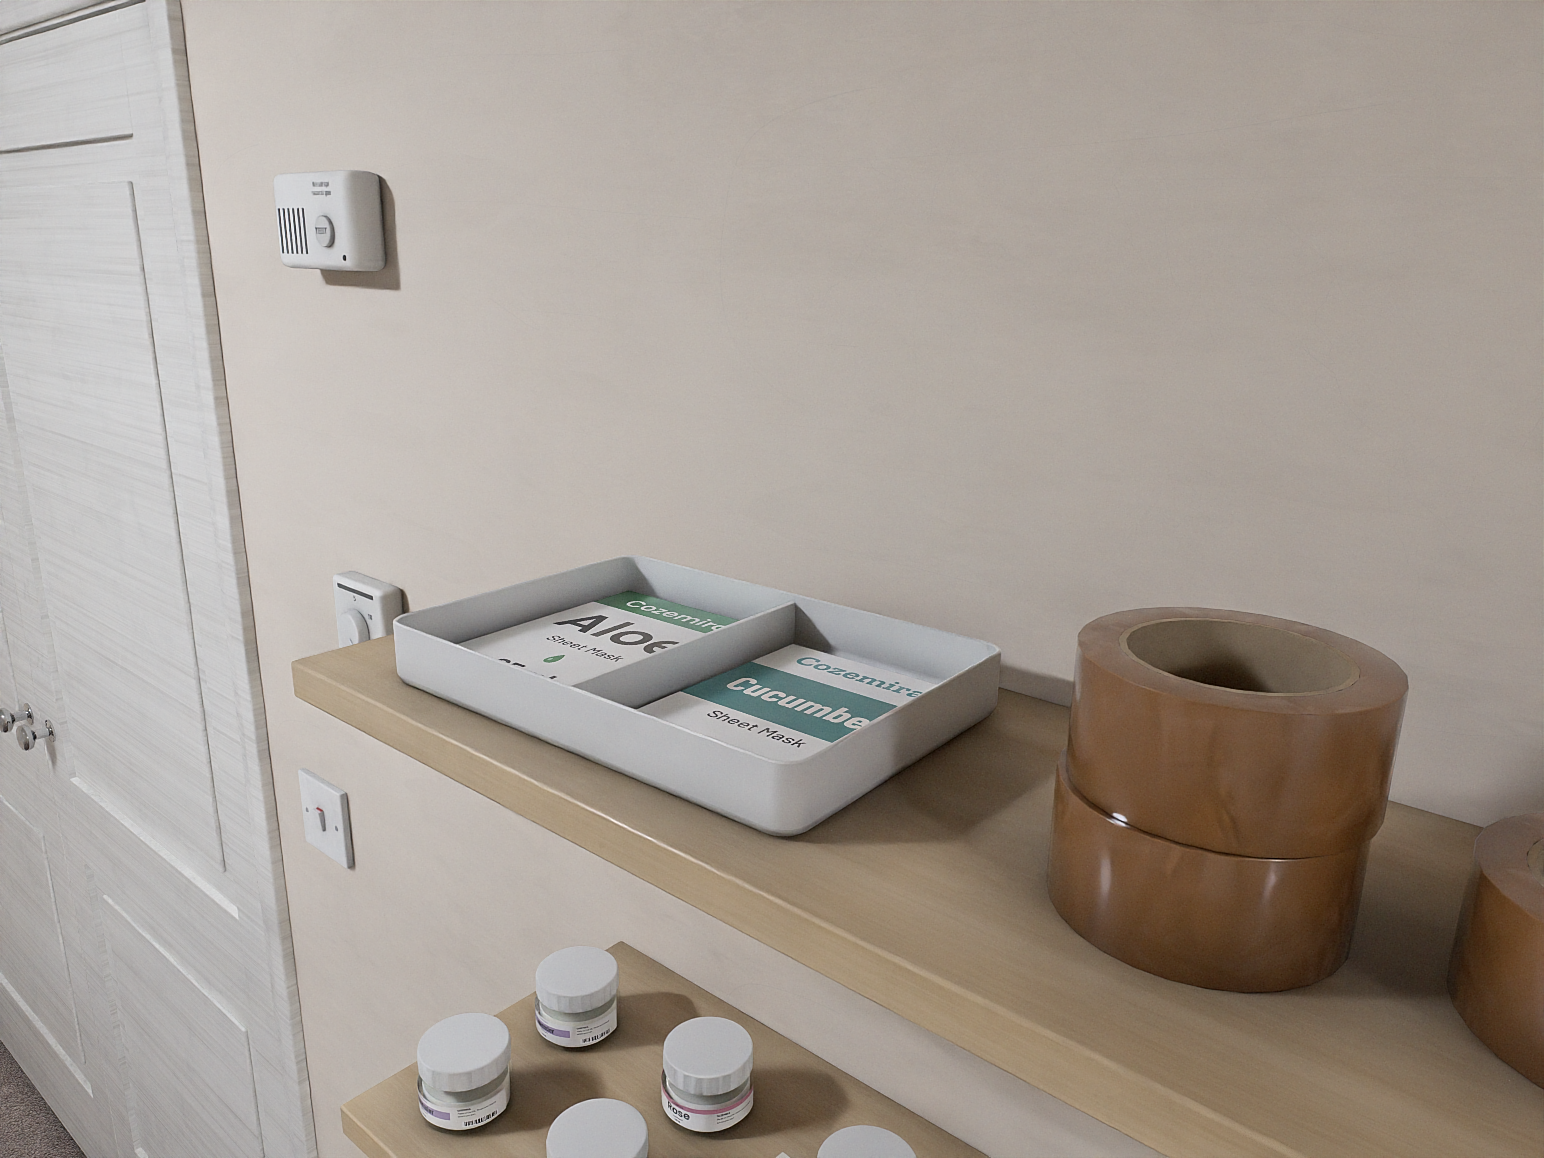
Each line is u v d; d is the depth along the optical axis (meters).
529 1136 0.688
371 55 0.864
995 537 0.591
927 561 0.622
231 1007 1.550
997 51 0.536
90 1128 2.186
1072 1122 0.635
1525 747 0.451
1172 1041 0.335
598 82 0.712
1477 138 0.420
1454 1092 0.316
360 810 1.139
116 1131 2.058
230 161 1.042
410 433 0.937
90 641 1.606
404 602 0.999
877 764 0.480
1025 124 0.534
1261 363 0.487
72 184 1.316
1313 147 0.457
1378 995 0.357
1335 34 0.443
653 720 0.471
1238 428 0.498
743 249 0.663
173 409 1.245
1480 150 0.420
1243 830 0.343
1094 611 0.562
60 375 1.467
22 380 1.569
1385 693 0.347
